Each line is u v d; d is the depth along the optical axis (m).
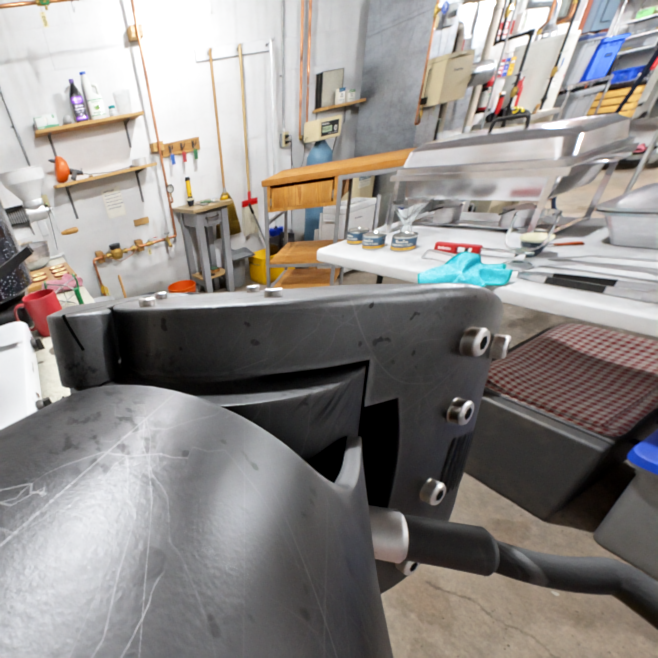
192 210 2.632
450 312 0.064
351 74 3.071
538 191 1.026
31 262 1.456
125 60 2.366
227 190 3.119
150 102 2.459
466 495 1.220
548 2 3.091
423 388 0.068
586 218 1.154
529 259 0.998
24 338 0.669
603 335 1.212
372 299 0.055
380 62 2.845
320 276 2.550
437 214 1.384
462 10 2.641
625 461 1.213
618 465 1.188
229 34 2.543
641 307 0.712
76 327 0.056
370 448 0.078
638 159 4.407
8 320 0.870
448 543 0.064
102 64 2.325
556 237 1.093
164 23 2.356
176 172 2.861
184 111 2.666
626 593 0.055
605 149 0.962
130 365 0.064
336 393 0.051
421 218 1.512
